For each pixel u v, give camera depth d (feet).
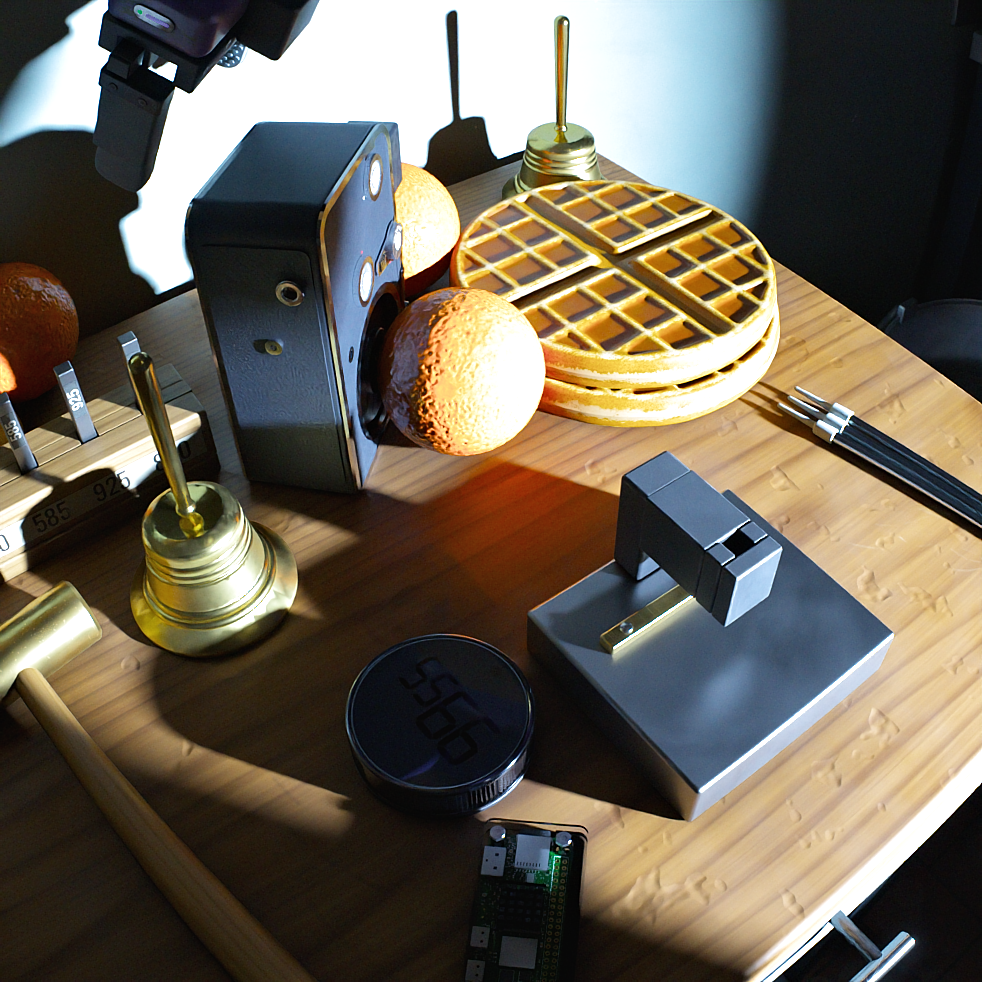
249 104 1.833
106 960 1.053
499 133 2.250
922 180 3.542
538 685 1.318
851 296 3.717
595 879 1.128
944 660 1.310
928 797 1.169
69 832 1.170
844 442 1.580
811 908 1.082
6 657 1.249
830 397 1.683
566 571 1.445
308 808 1.201
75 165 1.688
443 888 1.126
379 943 1.079
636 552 1.283
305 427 1.453
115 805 1.128
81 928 1.080
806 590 1.300
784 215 3.124
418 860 1.152
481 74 2.113
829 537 1.471
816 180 3.115
